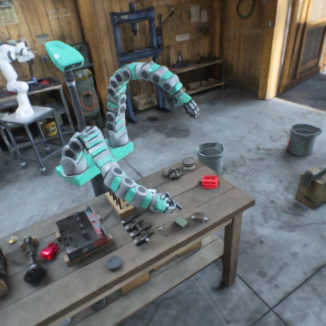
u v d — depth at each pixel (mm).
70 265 1236
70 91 1737
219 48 5420
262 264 2026
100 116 4400
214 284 1928
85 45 4207
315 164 3026
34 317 1045
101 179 2025
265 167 3072
